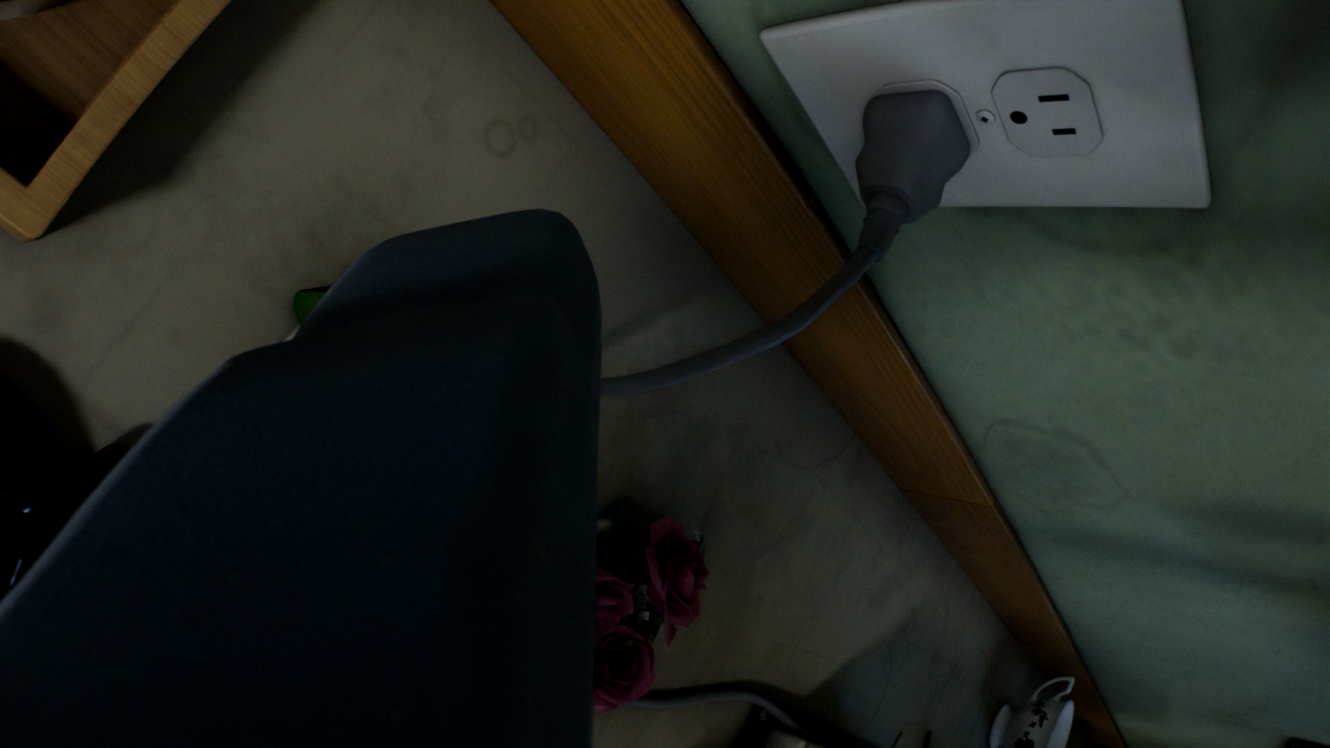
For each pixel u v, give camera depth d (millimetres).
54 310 179
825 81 236
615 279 323
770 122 274
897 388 394
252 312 220
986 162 234
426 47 250
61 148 150
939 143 217
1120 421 338
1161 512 397
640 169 322
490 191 276
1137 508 407
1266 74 161
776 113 269
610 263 320
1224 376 271
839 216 306
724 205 318
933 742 653
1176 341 270
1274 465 303
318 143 228
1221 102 176
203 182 205
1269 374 256
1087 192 223
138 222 193
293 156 223
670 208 339
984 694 741
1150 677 731
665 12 234
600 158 311
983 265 290
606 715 345
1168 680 712
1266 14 148
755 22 234
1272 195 191
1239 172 191
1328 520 316
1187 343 267
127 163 188
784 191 291
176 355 205
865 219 218
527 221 55
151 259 197
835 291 213
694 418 367
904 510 541
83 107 171
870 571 514
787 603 443
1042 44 185
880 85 227
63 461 184
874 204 217
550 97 290
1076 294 277
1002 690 787
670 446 357
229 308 215
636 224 328
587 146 305
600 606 295
